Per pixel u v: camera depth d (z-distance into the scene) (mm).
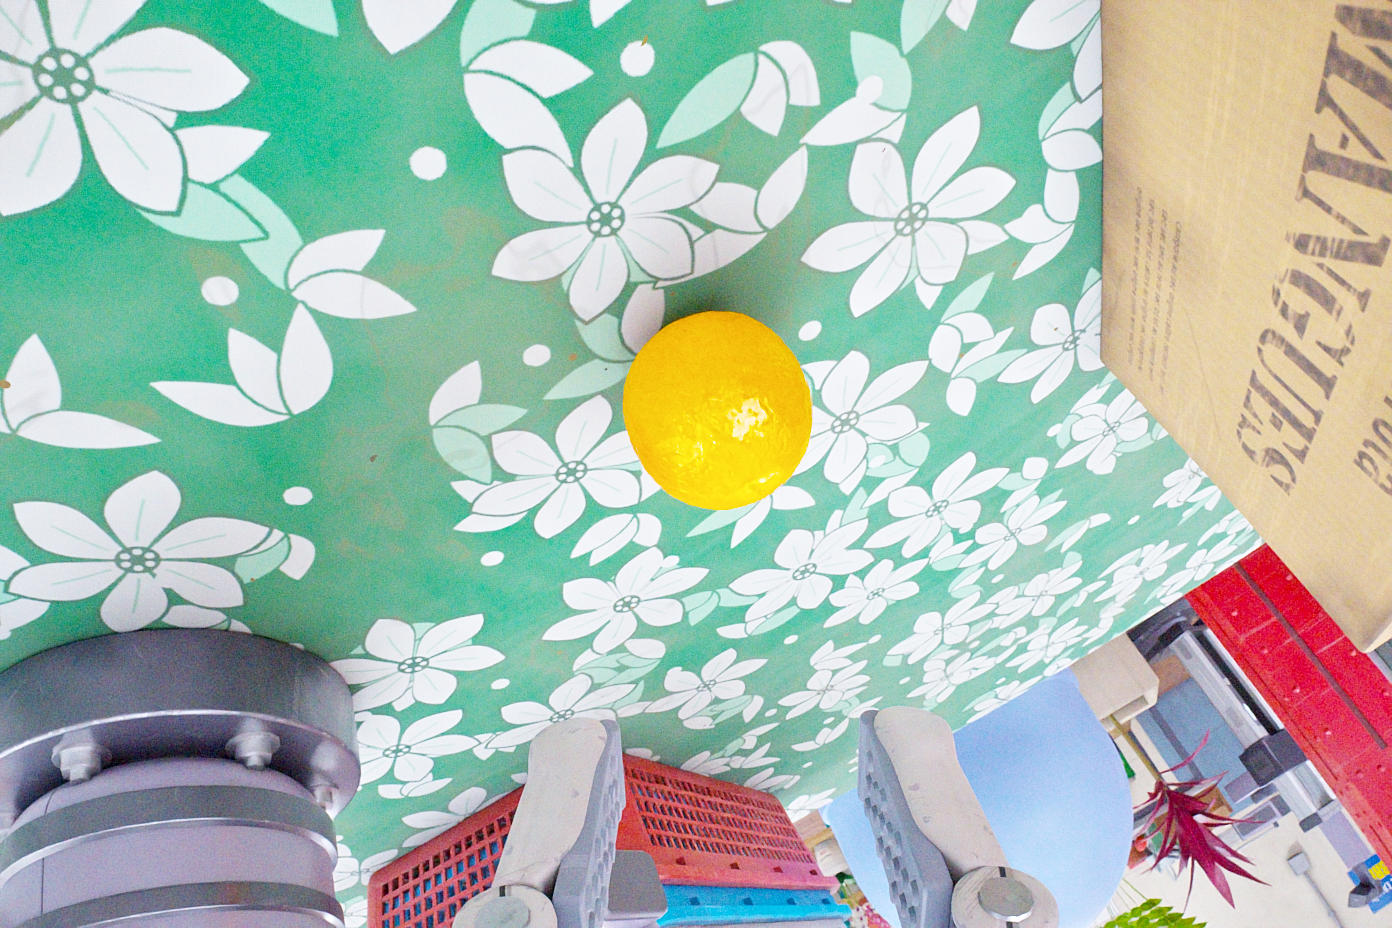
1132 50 314
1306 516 366
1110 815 1102
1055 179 385
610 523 451
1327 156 244
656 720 663
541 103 272
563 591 482
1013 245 408
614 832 122
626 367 372
